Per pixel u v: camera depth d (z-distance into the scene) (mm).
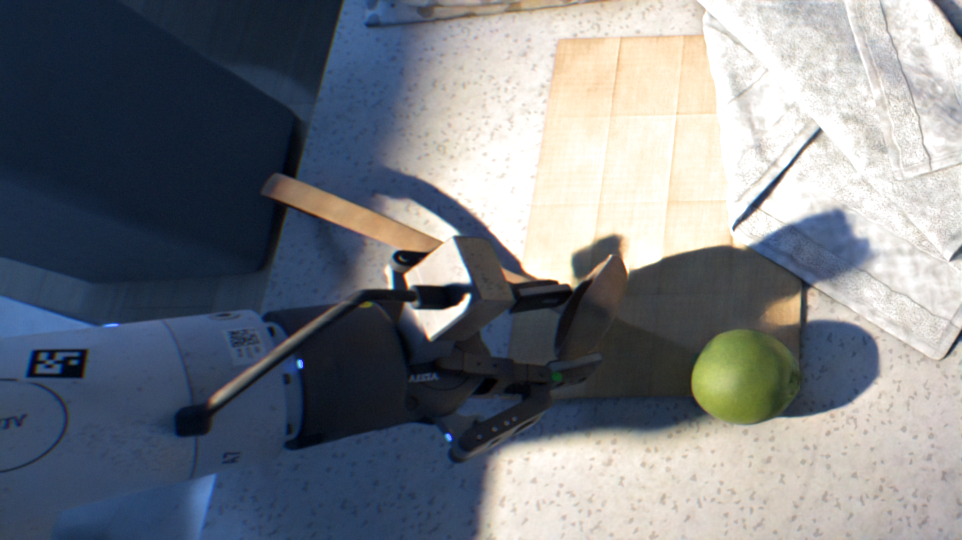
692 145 621
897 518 530
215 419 369
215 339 379
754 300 578
